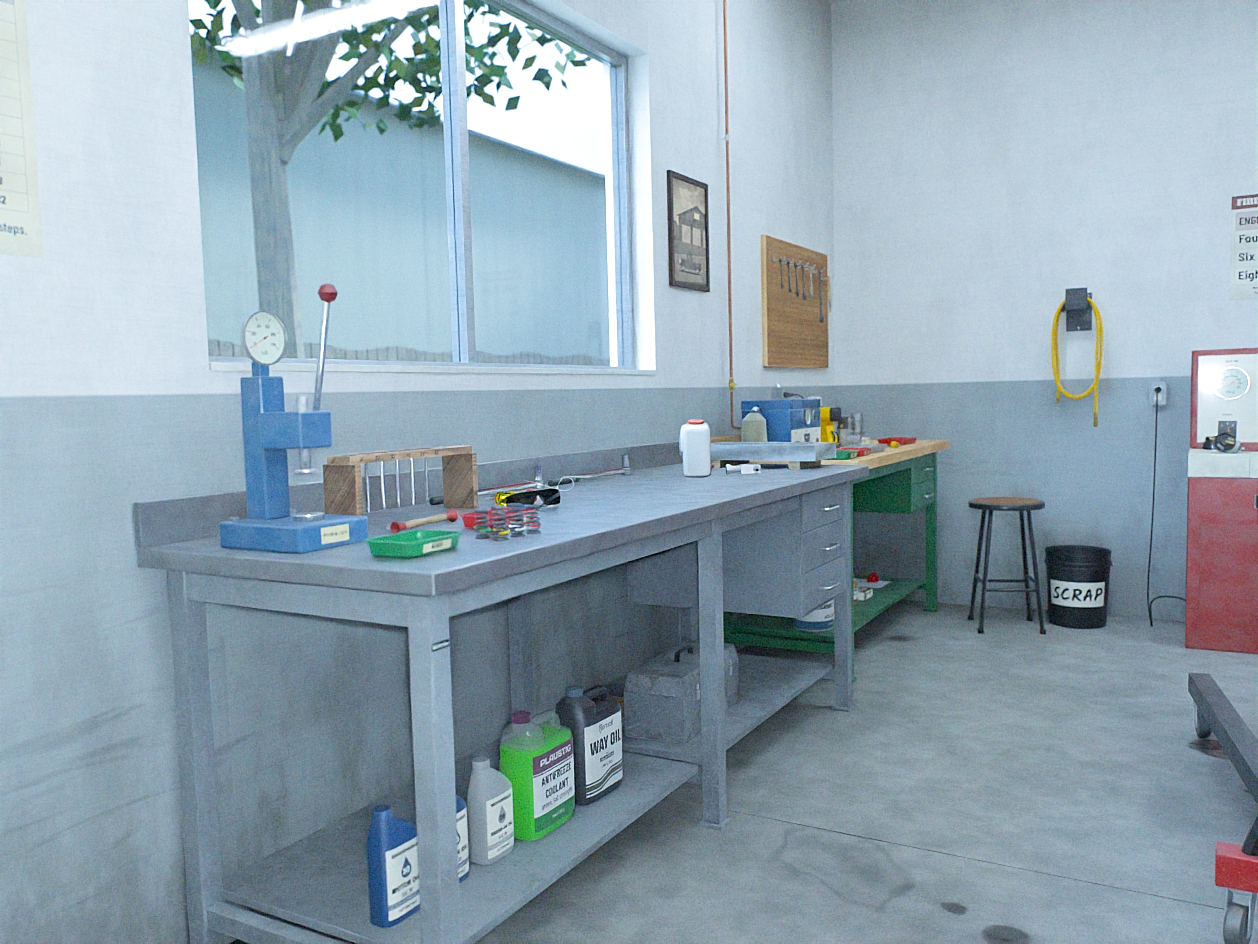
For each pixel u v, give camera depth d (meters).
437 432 2.778
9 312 1.782
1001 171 5.203
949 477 5.456
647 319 3.867
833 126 5.617
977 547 5.032
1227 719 2.939
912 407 5.525
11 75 1.775
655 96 3.831
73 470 1.887
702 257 4.187
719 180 4.341
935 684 4.005
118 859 1.979
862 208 5.574
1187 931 2.162
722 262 4.382
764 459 3.614
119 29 1.952
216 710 2.170
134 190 1.985
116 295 1.956
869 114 5.514
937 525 5.508
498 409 3.015
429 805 1.723
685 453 3.312
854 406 5.685
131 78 1.975
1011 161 5.175
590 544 2.024
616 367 3.789
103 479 1.939
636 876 2.470
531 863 2.184
